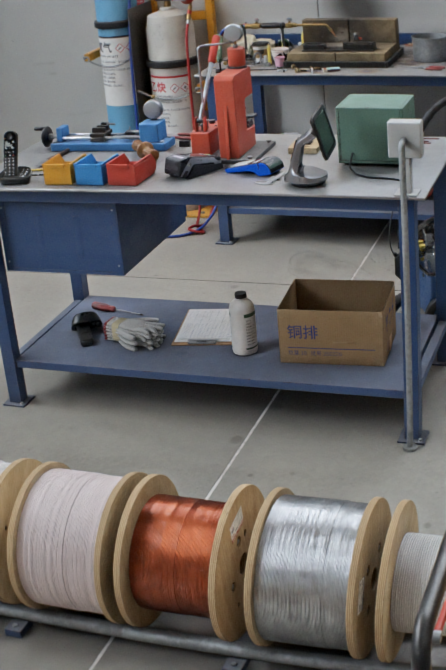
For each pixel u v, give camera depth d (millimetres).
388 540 2586
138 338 4234
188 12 5826
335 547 2627
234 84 3831
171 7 5861
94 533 2813
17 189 3889
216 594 2689
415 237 3523
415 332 3647
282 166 3780
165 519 2823
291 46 5817
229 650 2829
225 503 2876
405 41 5715
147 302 4637
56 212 3969
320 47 5335
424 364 3928
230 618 2795
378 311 4155
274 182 3687
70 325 4491
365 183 3600
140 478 2978
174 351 4190
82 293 4725
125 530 2777
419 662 1503
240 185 3687
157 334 4208
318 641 2674
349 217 5469
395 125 3383
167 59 5884
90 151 4253
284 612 2648
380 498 2747
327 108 6046
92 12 6260
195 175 3810
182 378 4024
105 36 5962
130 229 4001
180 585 2767
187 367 4059
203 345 4216
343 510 2715
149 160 3852
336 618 2606
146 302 4638
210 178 3788
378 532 2754
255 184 3684
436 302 4222
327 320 3914
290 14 5899
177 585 2769
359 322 3886
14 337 4224
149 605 2852
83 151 4263
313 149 3950
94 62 6382
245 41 5613
